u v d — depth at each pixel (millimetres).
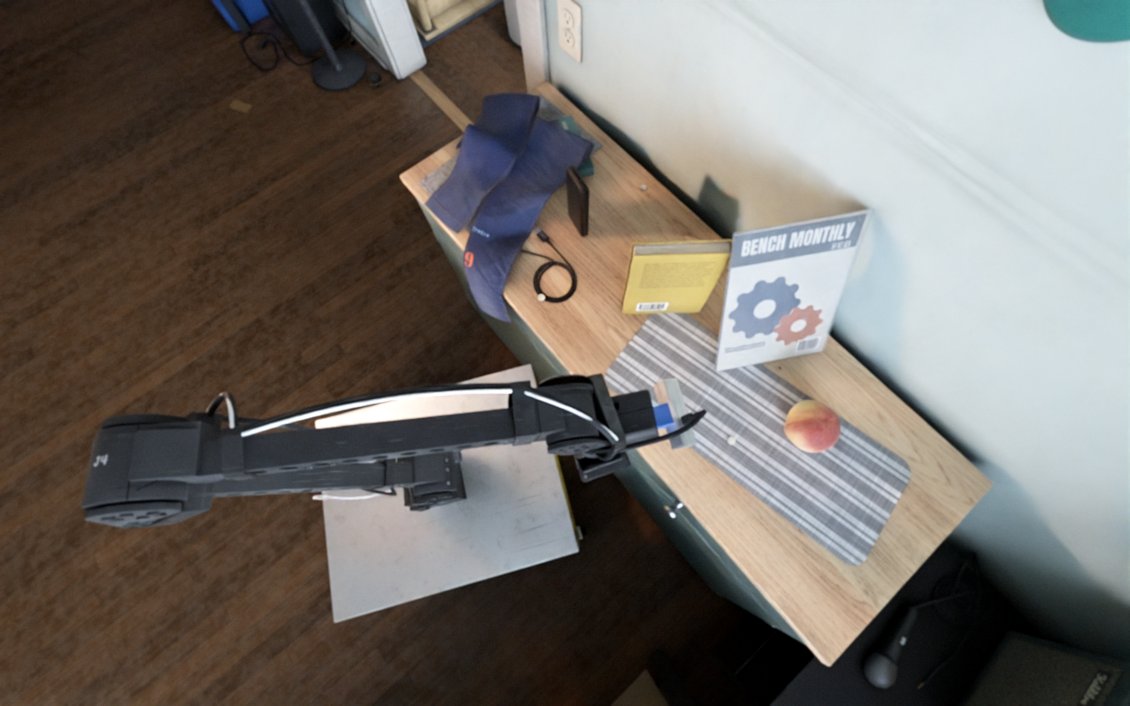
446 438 461
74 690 1370
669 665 1210
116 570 1474
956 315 663
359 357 1684
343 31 2179
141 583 1459
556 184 939
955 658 907
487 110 1038
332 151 1995
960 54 475
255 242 1857
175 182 1966
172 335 1735
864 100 578
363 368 1670
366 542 874
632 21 799
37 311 1785
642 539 1457
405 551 867
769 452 791
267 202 1918
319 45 2156
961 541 985
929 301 683
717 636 1365
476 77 2108
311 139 2020
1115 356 536
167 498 405
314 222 1879
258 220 1891
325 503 900
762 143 743
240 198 1929
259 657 1383
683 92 809
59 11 2337
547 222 955
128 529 1513
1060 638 928
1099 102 418
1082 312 534
